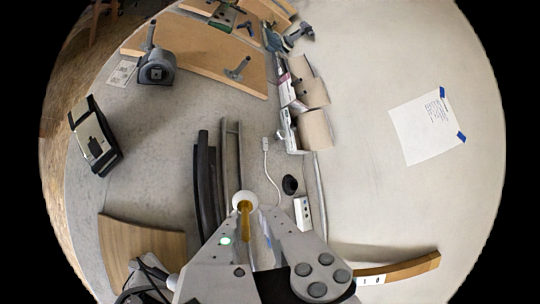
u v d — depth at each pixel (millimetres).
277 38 678
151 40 135
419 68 230
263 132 361
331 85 547
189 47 234
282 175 364
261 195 295
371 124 407
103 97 91
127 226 88
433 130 217
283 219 80
